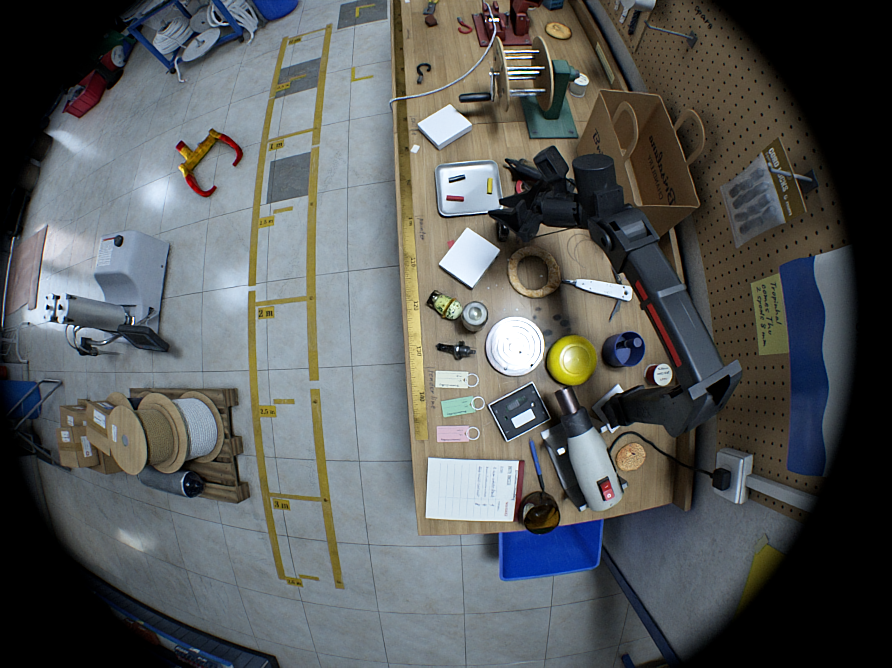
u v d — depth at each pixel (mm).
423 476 819
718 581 475
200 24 2077
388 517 1666
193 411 1559
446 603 1570
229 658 1436
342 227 1862
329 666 1577
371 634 1586
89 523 1924
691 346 372
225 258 1941
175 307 1958
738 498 445
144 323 1814
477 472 798
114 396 1518
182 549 1784
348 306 1809
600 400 780
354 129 1930
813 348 279
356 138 1920
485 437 813
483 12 899
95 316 1462
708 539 564
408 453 1693
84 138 2457
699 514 628
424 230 885
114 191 2206
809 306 286
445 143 889
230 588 1715
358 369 1768
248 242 1931
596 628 1430
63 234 2294
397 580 1617
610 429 768
